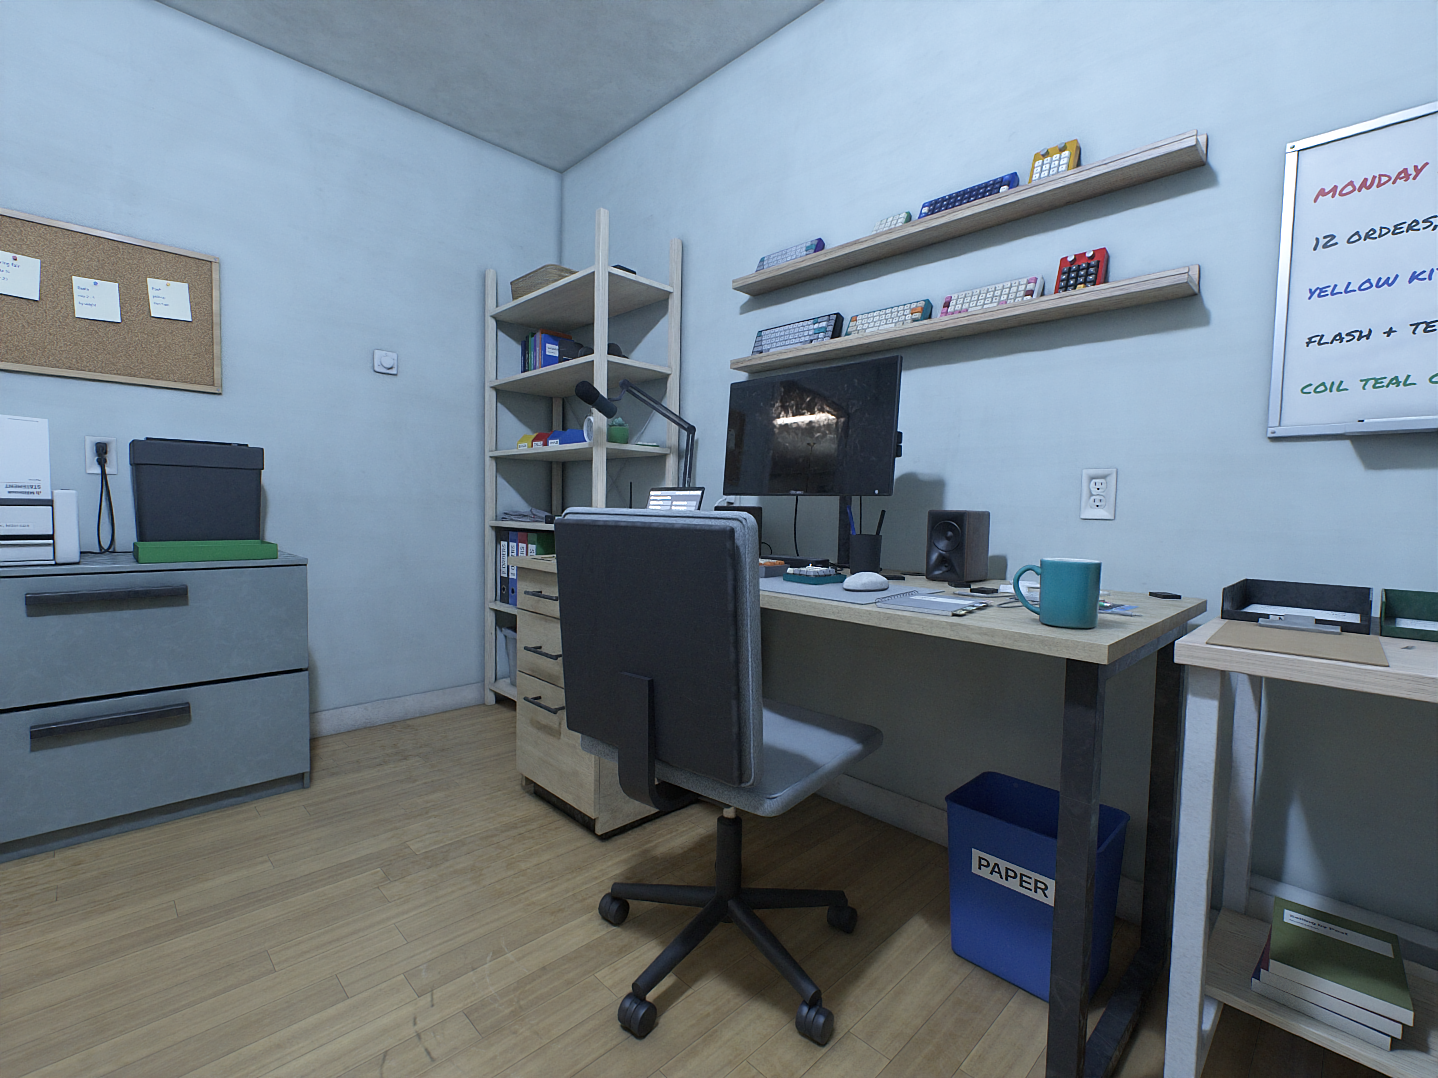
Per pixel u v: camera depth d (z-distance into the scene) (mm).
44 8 1873
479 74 2355
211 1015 1130
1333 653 778
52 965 1241
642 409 2657
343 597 2500
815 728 1313
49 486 1779
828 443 1600
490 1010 1154
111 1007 1143
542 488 3070
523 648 1946
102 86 1965
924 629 992
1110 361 1455
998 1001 1201
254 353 2263
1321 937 1033
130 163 2017
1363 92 1162
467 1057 1056
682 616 1005
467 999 1179
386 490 2588
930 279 1755
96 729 1663
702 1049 1081
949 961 1305
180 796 1789
